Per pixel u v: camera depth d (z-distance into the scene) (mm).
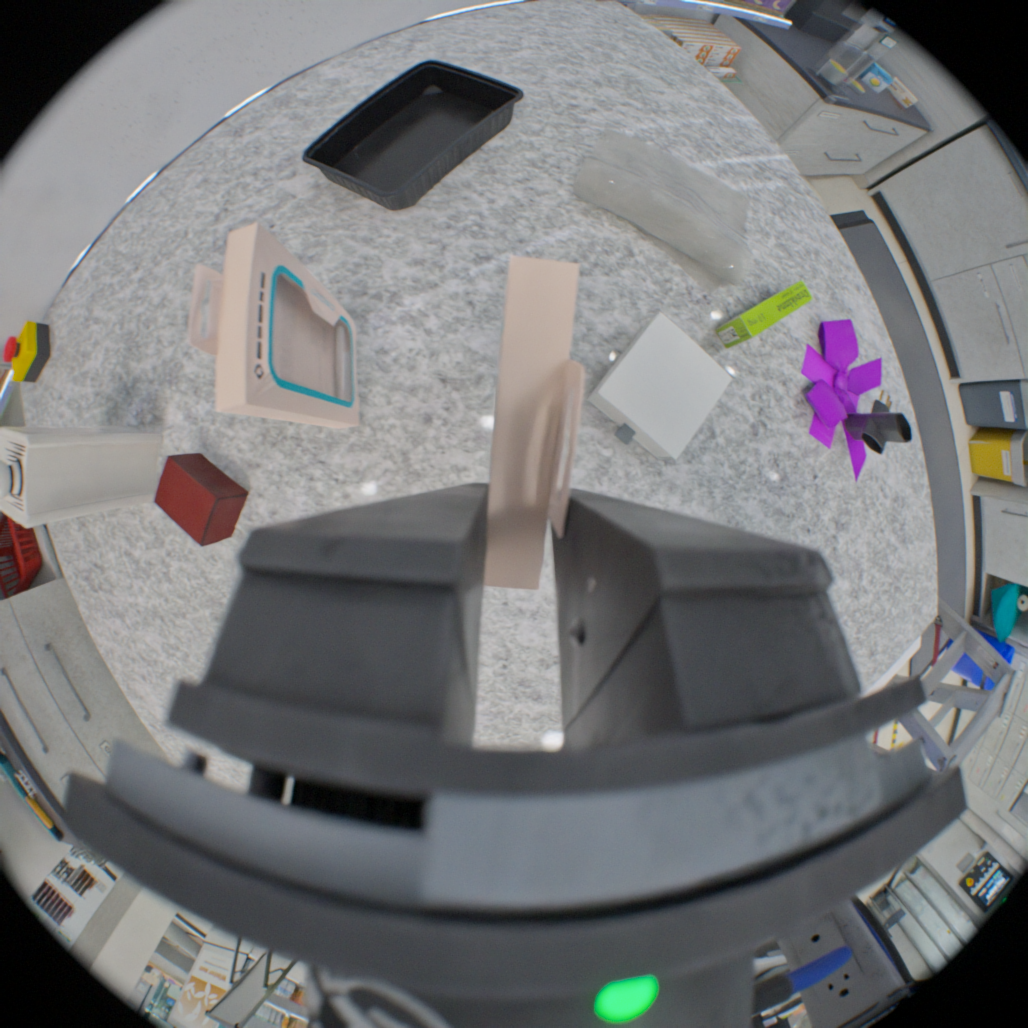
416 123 270
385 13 192
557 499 109
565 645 90
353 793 57
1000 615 957
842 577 357
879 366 321
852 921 94
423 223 292
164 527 323
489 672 354
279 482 322
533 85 264
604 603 60
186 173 255
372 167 278
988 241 448
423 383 315
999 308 571
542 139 279
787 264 304
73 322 272
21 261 149
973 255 568
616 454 329
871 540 352
